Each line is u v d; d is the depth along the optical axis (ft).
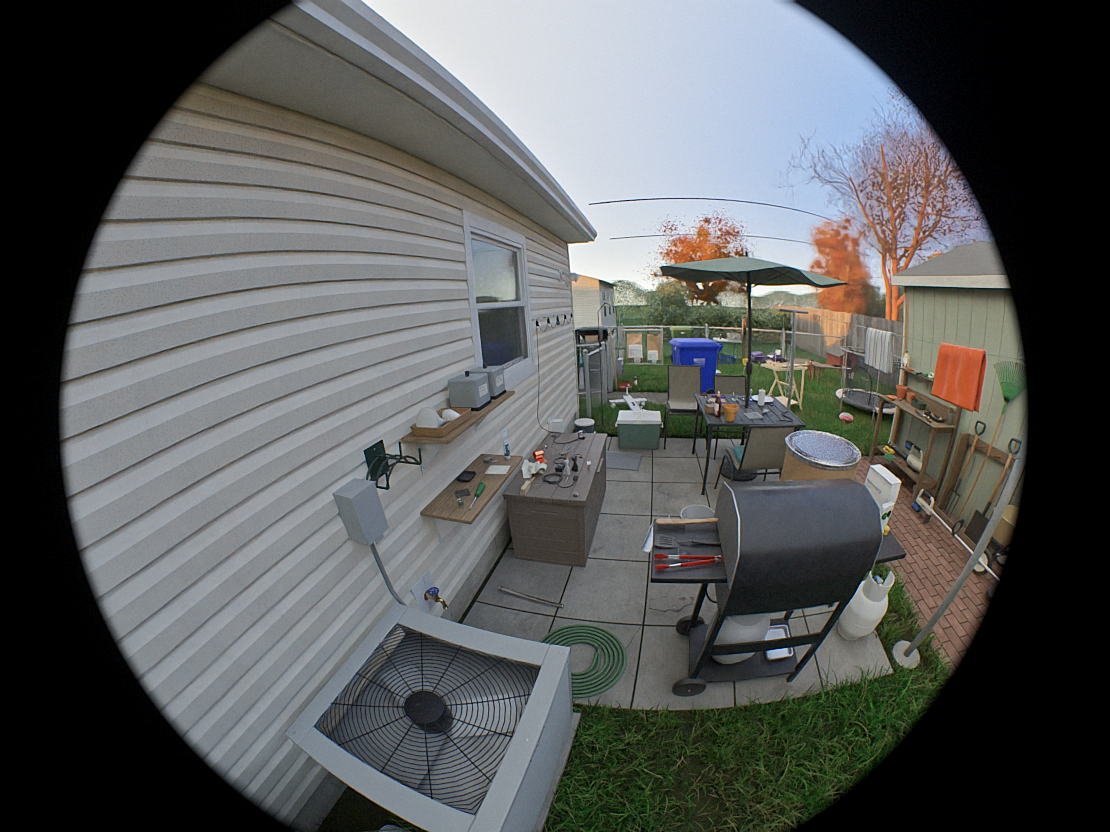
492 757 2.081
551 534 7.507
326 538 3.245
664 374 24.936
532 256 9.994
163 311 1.351
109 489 0.911
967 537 3.629
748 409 9.956
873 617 3.150
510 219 8.294
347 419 3.692
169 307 1.404
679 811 1.909
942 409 5.736
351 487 3.560
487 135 4.061
